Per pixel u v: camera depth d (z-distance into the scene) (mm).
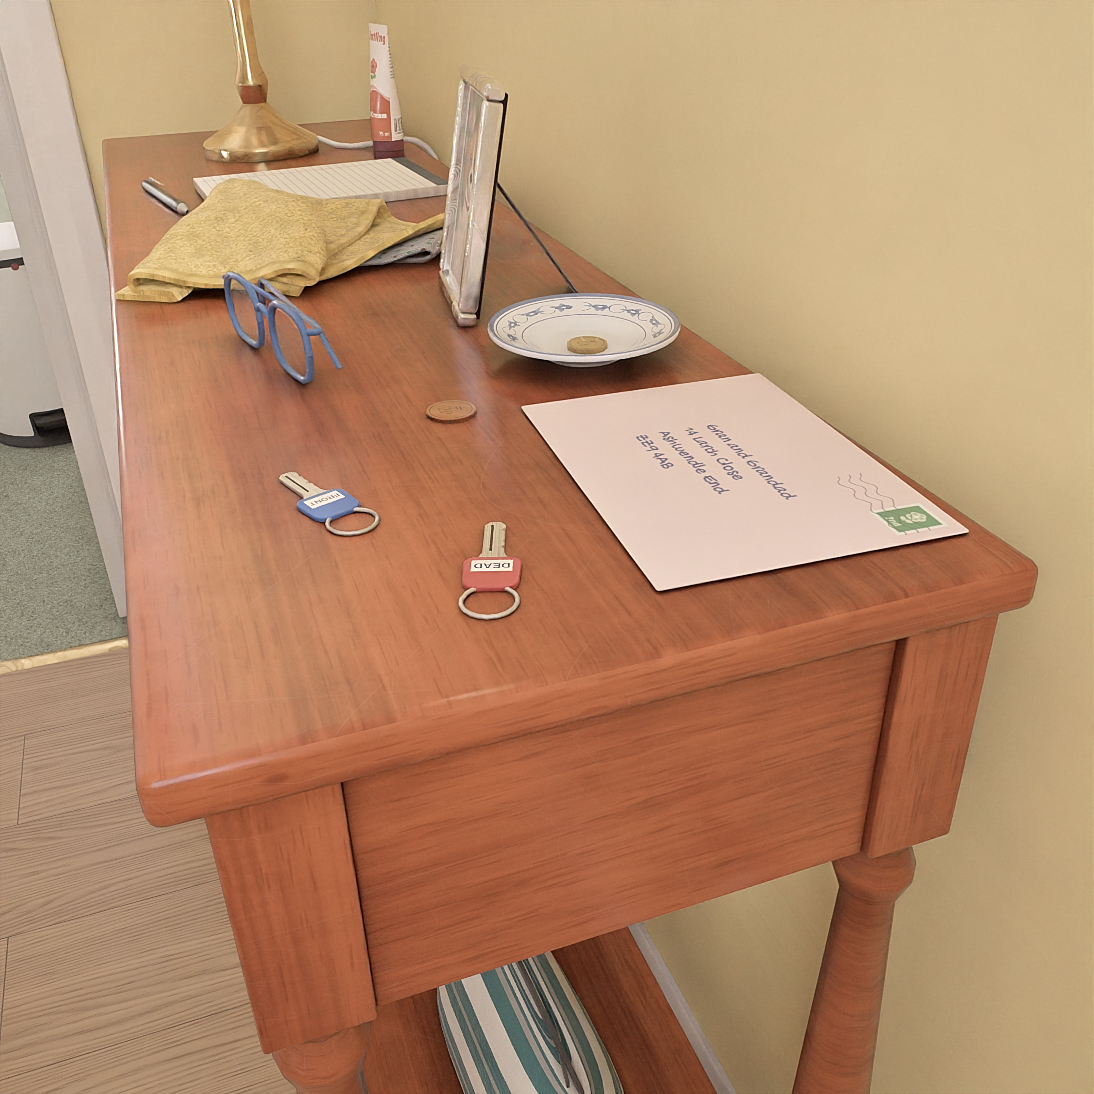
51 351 1556
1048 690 459
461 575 415
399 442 521
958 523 438
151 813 325
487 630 382
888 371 521
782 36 550
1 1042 1121
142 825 1386
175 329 674
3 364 2329
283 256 719
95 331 1420
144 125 1343
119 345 651
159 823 327
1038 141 407
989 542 428
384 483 484
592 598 399
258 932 382
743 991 846
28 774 1474
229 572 420
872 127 497
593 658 367
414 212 930
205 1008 1150
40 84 1269
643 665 367
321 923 390
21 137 1303
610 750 409
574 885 438
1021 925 507
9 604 1845
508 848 414
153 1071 1089
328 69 1386
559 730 395
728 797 446
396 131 1095
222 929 1240
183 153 1189
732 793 445
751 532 435
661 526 441
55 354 1559
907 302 497
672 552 422
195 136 1283
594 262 846
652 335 608
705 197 658
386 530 447
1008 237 431
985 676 496
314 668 365
